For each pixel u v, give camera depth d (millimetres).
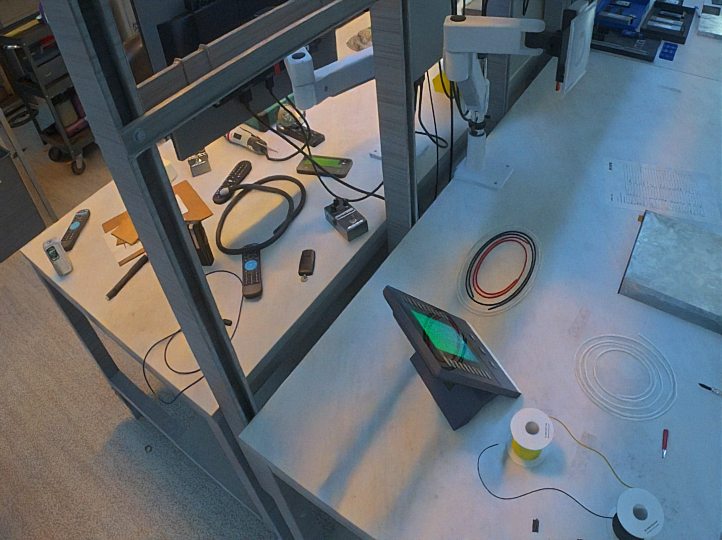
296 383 943
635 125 1437
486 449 811
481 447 814
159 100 621
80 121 3256
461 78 858
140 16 881
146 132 541
